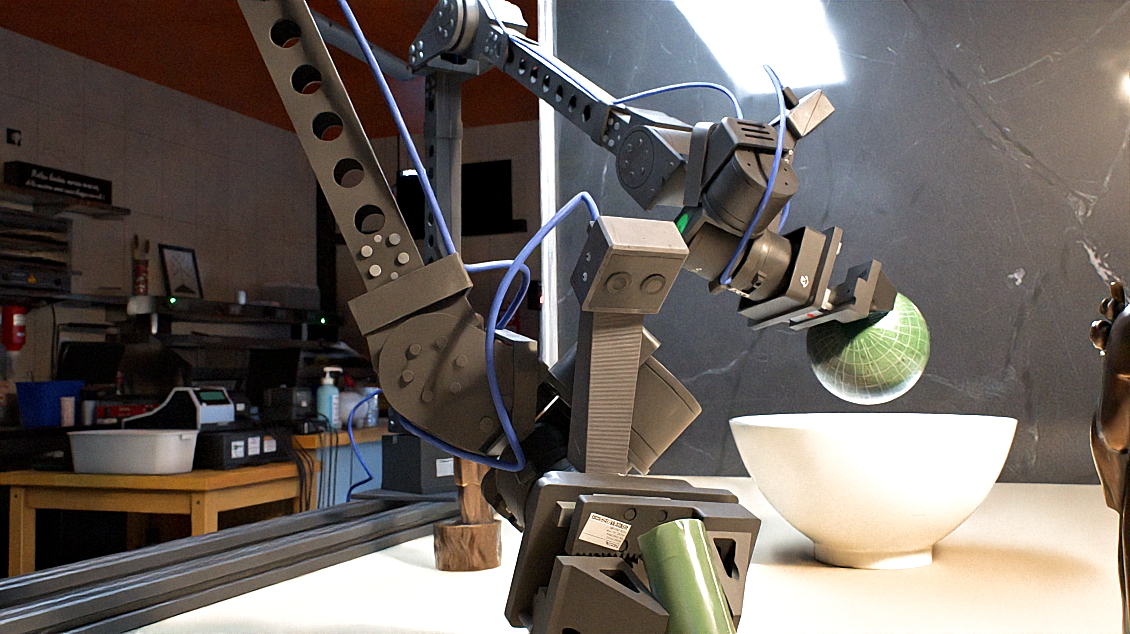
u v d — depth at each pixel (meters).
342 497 3.530
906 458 0.810
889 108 1.599
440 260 0.526
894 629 0.669
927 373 1.559
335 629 0.694
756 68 1.679
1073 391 1.486
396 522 1.036
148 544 3.255
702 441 1.680
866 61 1.616
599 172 1.770
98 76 5.986
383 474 1.229
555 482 0.447
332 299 7.989
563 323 1.780
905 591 0.784
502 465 0.515
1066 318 1.494
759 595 0.777
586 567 0.428
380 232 0.531
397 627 0.697
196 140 6.748
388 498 1.169
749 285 0.816
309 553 0.904
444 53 1.208
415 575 0.879
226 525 3.435
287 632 0.689
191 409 3.028
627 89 1.759
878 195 1.599
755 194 0.748
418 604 0.766
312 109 0.532
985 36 1.554
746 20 1.689
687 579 0.411
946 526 0.856
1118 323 0.297
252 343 6.803
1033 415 1.503
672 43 1.733
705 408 1.681
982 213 1.543
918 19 1.591
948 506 0.836
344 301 8.013
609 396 0.491
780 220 0.826
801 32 1.655
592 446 0.491
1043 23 1.526
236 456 3.008
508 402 0.512
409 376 0.510
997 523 1.120
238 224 7.115
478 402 0.513
